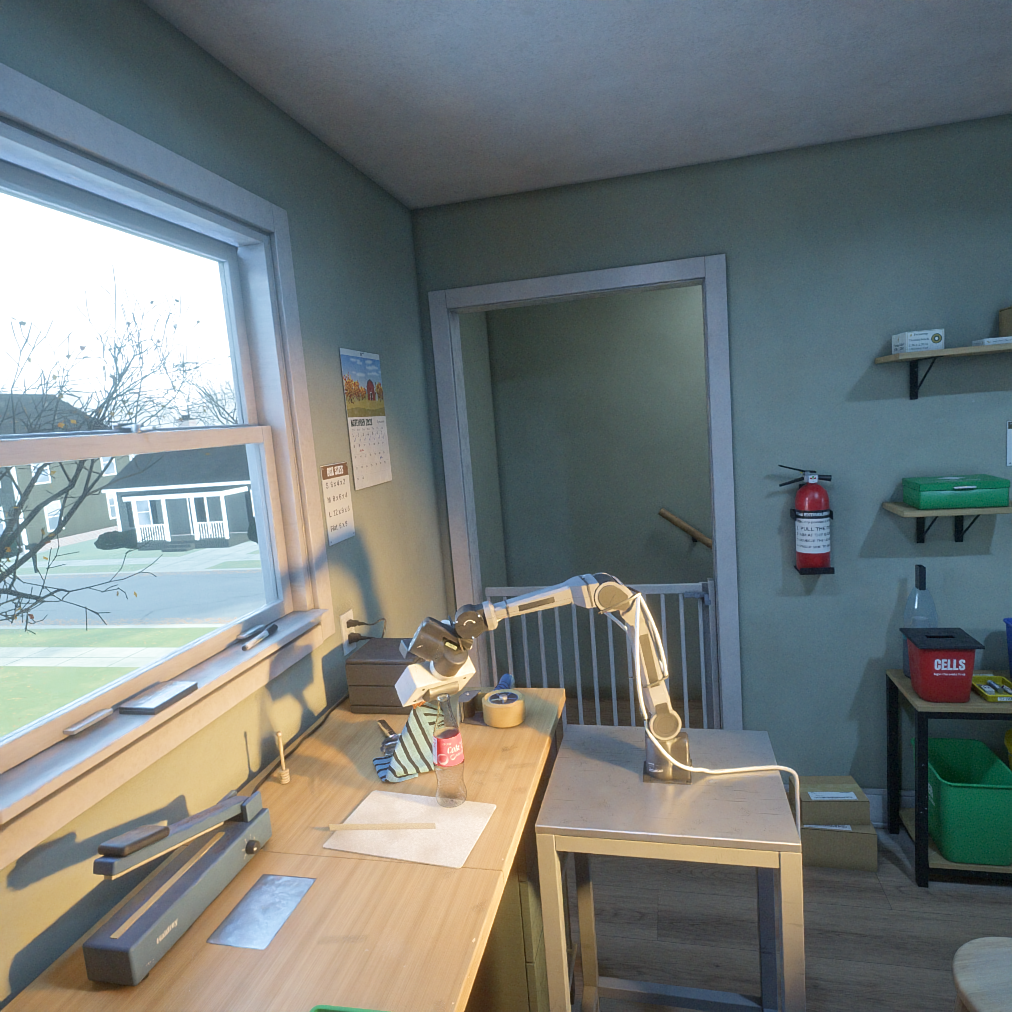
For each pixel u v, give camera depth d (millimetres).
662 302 3452
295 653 1628
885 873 2273
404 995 863
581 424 3632
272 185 1659
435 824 1220
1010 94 1986
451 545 2740
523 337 3635
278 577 1684
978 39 1649
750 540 2490
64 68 1083
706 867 2371
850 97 1916
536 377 3650
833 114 2024
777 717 2560
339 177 2018
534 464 3721
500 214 2525
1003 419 2253
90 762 1007
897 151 2212
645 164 2314
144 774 1172
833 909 2133
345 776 1419
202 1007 870
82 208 1194
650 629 1317
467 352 3275
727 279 2382
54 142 1057
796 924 1149
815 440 2392
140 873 1154
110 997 898
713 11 1438
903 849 2383
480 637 2824
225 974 920
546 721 1598
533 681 3903
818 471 2404
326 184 1935
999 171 2158
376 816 1260
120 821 1118
